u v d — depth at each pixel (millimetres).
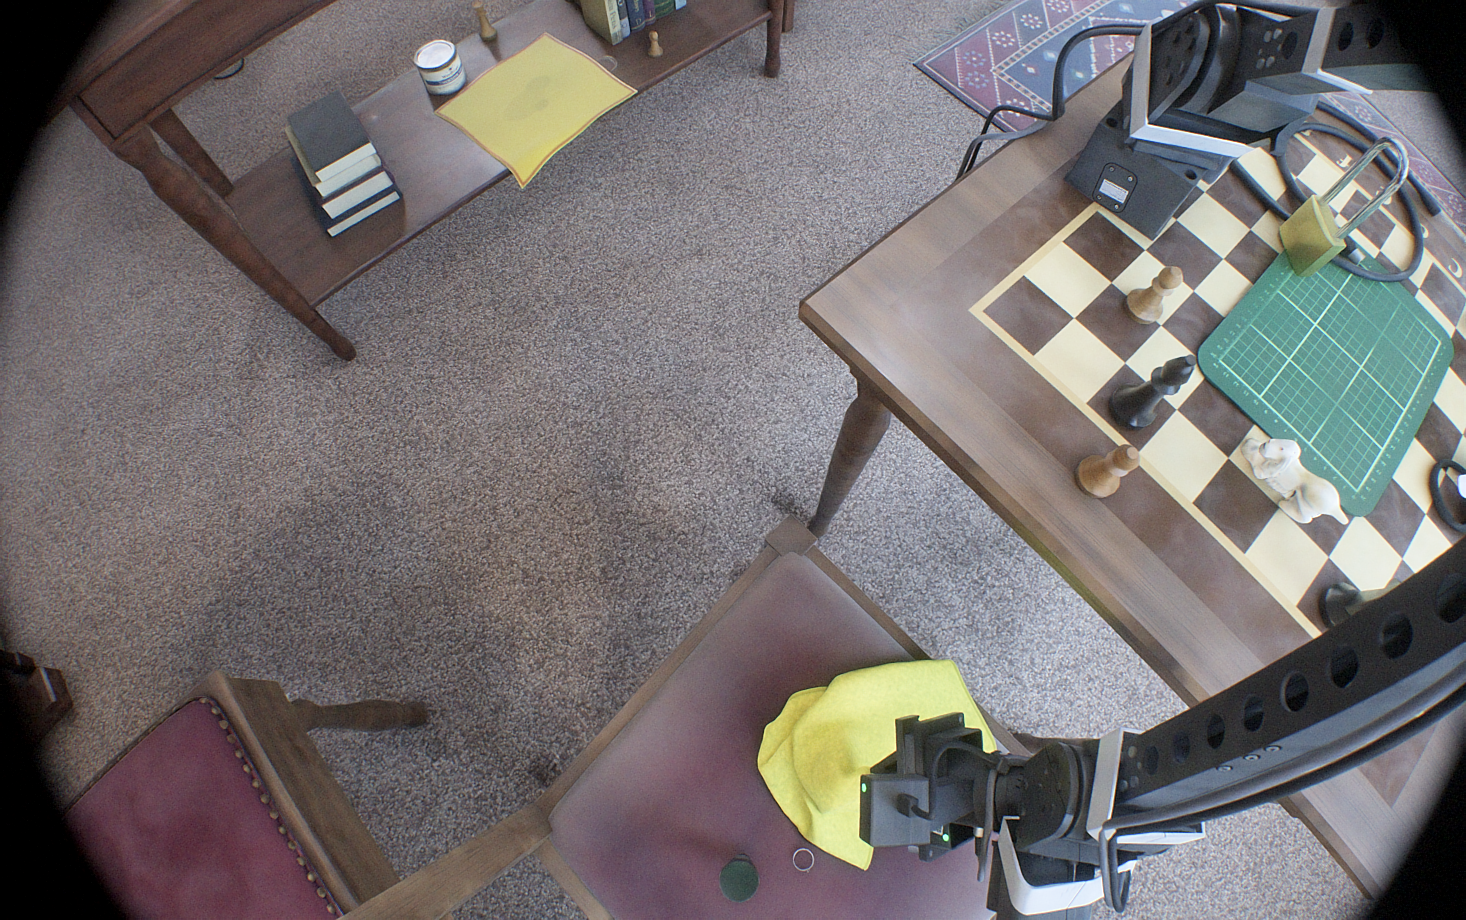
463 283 1342
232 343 1298
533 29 1357
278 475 1199
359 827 651
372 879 605
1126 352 487
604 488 1192
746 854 584
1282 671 249
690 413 1242
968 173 549
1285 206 540
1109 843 336
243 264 962
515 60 1322
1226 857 973
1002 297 503
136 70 655
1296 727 233
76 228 1421
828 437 1226
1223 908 945
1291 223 511
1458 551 176
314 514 1173
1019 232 524
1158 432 465
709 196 1416
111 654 1077
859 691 637
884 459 1211
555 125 1256
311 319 1138
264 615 1109
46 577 1122
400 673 1079
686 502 1183
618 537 1161
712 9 1375
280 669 1077
